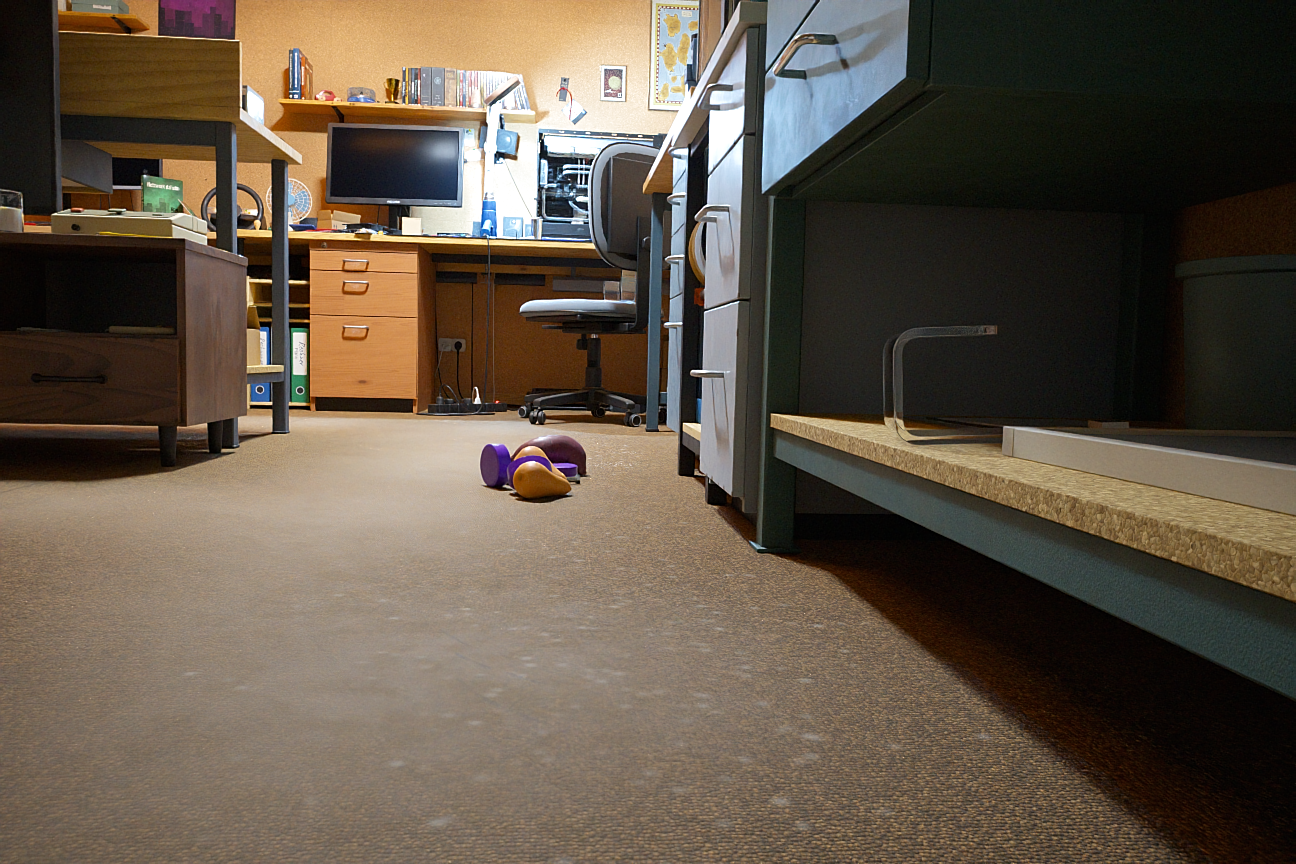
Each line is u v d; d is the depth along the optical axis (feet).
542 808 1.866
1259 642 1.337
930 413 4.741
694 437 6.581
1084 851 1.753
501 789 1.943
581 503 5.757
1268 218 3.993
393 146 15.071
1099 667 2.839
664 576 3.882
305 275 16.067
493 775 2.005
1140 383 4.531
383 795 1.902
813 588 3.741
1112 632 3.221
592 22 16.377
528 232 15.838
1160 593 1.558
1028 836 1.804
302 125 16.094
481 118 16.126
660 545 4.524
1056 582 1.883
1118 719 2.420
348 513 5.190
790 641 3.023
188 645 2.826
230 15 15.853
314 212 16.218
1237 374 2.894
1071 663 2.871
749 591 3.665
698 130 6.664
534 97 16.387
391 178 15.053
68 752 2.066
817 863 1.687
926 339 4.711
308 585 3.584
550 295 16.665
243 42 15.912
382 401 13.944
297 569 3.840
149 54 7.982
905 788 1.995
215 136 8.178
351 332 13.708
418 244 13.753
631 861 1.678
